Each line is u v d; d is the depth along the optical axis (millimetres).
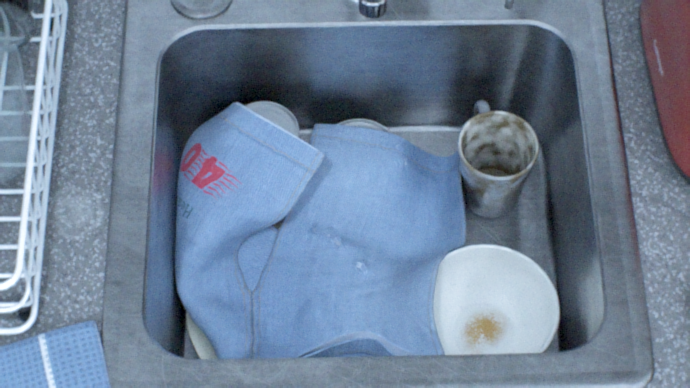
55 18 1424
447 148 1633
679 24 1339
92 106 1458
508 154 1584
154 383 1300
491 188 1519
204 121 1623
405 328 1460
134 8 1517
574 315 1463
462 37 1526
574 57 1486
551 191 1587
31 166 1281
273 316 1512
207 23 1508
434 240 1560
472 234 1576
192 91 1576
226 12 1515
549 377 1300
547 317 1482
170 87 1533
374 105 1616
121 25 1511
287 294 1519
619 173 1410
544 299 1489
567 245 1502
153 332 1370
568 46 1495
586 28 1502
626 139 1435
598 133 1435
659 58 1415
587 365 1307
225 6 1513
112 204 1396
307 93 1597
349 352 1395
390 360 1312
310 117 1631
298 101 1608
